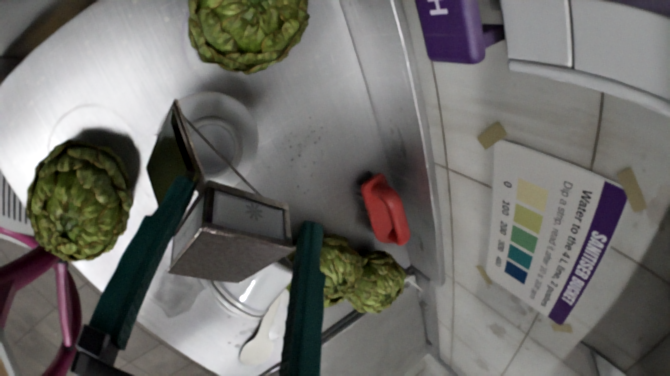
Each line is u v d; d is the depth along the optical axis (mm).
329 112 404
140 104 274
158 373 1439
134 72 257
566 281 280
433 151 408
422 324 834
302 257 148
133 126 279
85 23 202
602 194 194
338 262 408
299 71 358
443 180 425
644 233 158
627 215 174
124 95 261
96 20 208
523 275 356
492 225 370
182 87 293
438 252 523
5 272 222
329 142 424
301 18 247
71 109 230
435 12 122
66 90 219
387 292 485
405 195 513
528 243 320
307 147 409
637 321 179
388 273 491
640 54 59
